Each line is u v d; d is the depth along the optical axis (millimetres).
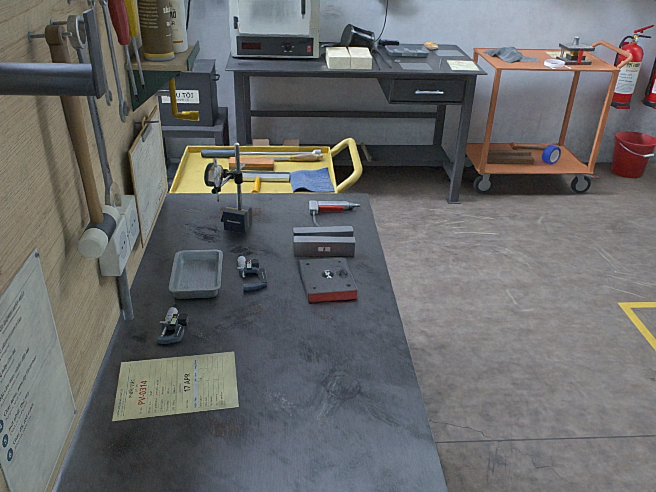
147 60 1320
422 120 4139
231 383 1114
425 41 3876
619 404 2296
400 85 3350
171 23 1349
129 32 1178
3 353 728
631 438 2153
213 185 1453
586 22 3885
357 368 1161
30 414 803
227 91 3950
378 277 1436
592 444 2123
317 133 4135
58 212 912
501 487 1957
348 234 1546
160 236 1568
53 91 603
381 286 1404
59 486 914
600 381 2402
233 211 1582
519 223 3534
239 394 1092
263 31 3267
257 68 3228
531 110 4156
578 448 2106
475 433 2149
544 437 2144
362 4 3739
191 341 1213
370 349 1210
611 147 4336
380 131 4158
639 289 2978
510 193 3885
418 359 2479
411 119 4130
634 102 4178
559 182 4060
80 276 1008
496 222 3535
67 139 952
